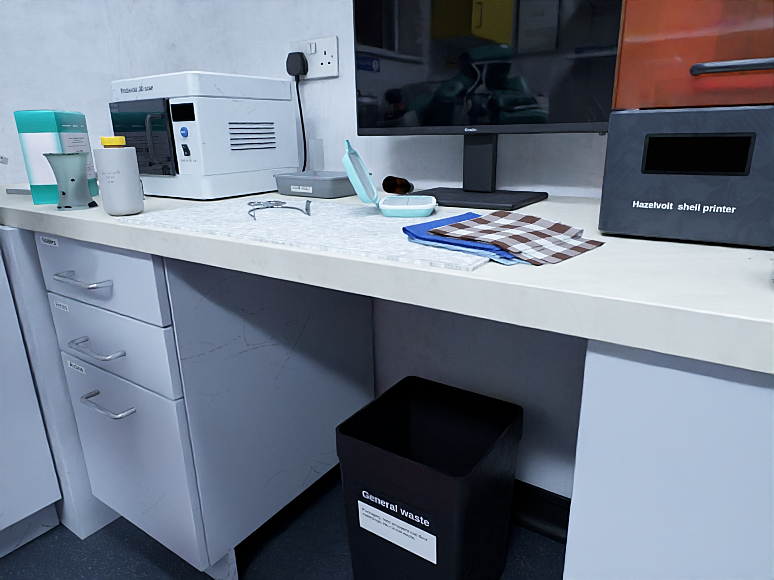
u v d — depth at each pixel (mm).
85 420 1093
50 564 1120
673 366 403
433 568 866
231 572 1029
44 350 1057
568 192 975
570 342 1048
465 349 1195
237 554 1137
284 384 1073
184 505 935
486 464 834
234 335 942
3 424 1051
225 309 916
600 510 470
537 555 1117
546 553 1122
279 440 1087
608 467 455
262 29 1292
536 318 432
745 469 393
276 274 600
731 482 401
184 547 979
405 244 571
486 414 1020
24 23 1460
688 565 437
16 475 1086
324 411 1200
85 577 1085
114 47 1656
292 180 1041
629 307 387
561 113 805
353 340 1253
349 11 1140
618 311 393
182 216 801
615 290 408
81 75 1603
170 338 835
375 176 1213
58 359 1082
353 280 535
